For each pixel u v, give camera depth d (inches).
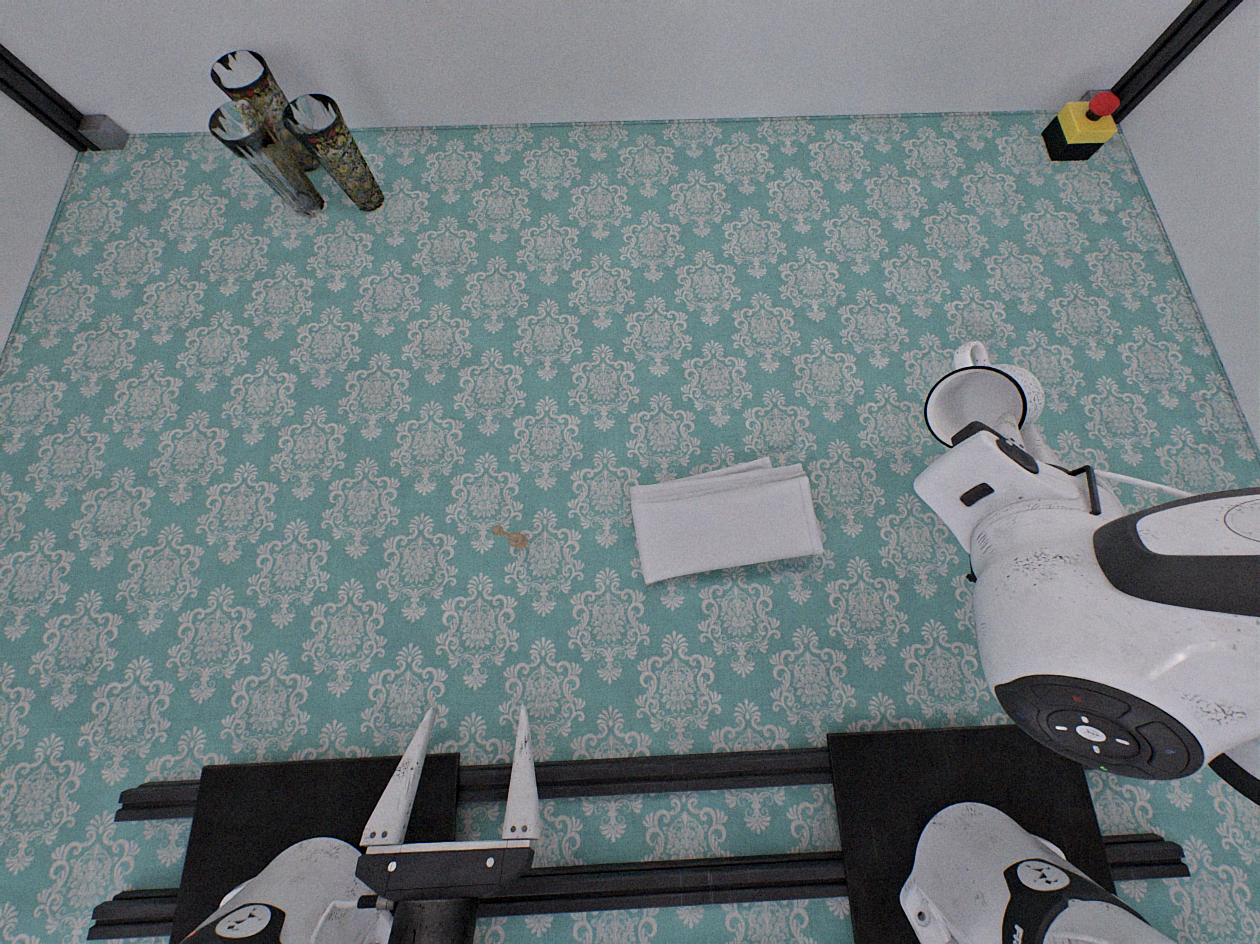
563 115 31.69
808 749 21.41
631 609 23.34
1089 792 20.02
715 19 26.77
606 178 30.87
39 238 28.91
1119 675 7.82
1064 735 8.81
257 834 19.39
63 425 25.83
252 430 25.82
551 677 22.45
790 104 31.64
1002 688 9.40
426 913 12.63
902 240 29.66
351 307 28.03
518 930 19.72
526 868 14.00
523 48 27.75
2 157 27.34
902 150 31.71
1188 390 26.89
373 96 29.98
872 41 28.20
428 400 26.39
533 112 31.40
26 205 28.34
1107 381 27.01
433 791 19.86
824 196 30.58
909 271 29.01
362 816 19.59
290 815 19.59
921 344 27.60
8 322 27.31
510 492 24.95
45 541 24.07
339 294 28.27
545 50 27.90
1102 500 11.52
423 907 12.72
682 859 20.39
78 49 26.82
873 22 27.25
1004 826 18.52
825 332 27.78
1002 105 32.35
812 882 19.43
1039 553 10.34
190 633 22.89
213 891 18.84
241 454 25.43
